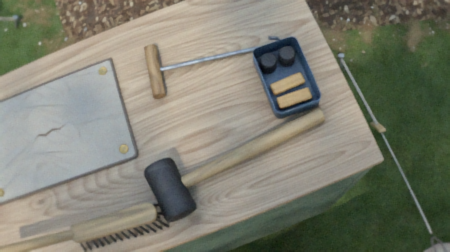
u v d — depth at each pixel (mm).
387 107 1678
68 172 850
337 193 1080
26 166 855
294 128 840
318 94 864
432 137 1639
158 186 790
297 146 859
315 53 913
